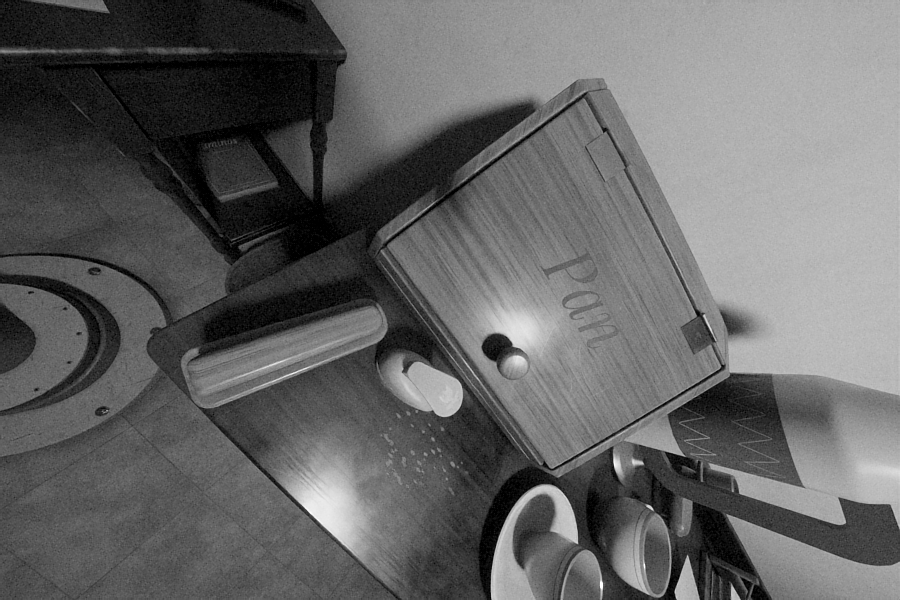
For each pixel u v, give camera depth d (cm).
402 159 48.3
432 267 18.1
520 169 16.7
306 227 99.5
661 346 19.2
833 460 15.6
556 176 16.8
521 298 18.5
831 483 16.0
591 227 17.4
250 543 70.2
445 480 20.8
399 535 17.9
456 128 36.5
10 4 20.3
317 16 37.9
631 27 19.7
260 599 68.5
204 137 66.9
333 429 17.3
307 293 18.4
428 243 17.8
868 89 14.5
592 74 23.1
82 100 26.1
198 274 78.0
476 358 19.5
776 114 17.4
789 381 18.9
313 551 77.5
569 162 16.6
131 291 65.8
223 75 33.7
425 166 45.4
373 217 70.3
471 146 36.6
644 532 24.5
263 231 74.4
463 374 22.4
